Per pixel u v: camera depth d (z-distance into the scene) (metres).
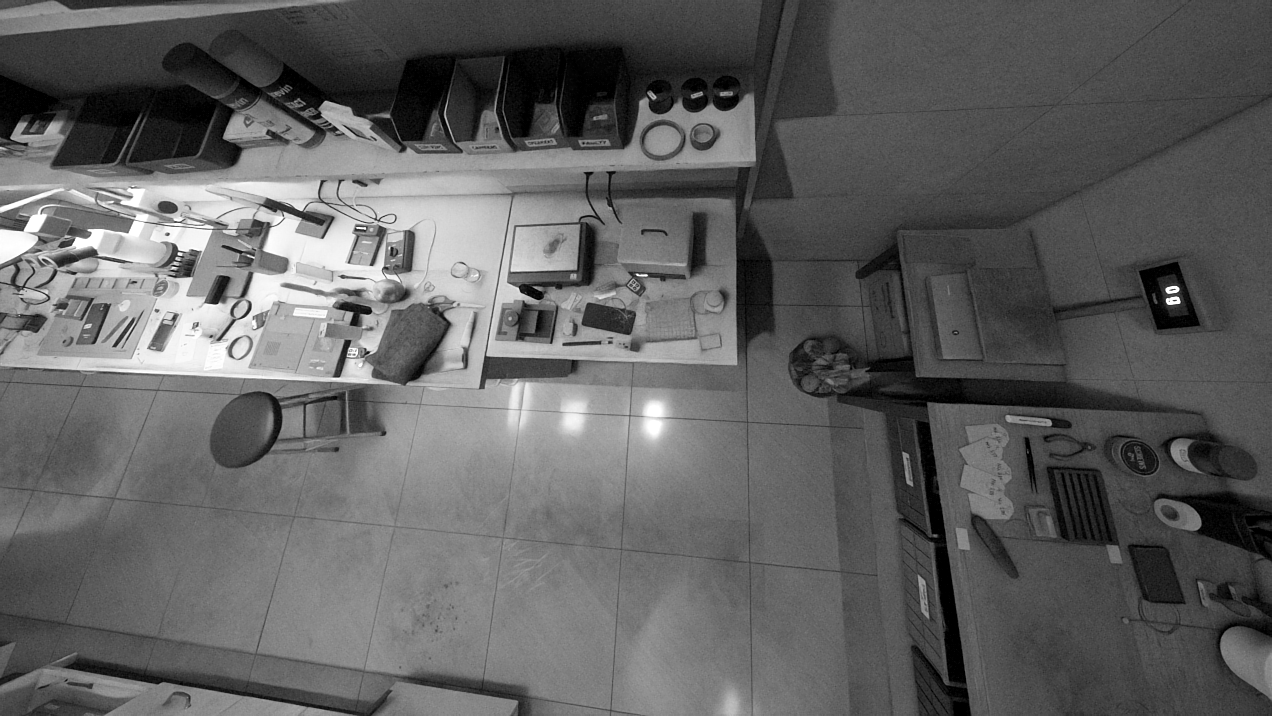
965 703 1.104
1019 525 0.791
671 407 1.703
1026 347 1.056
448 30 0.622
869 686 1.354
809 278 1.791
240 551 1.756
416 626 1.582
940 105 0.769
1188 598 0.727
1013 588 0.761
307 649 1.609
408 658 1.553
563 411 1.756
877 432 1.408
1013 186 1.072
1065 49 0.631
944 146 0.902
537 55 0.646
